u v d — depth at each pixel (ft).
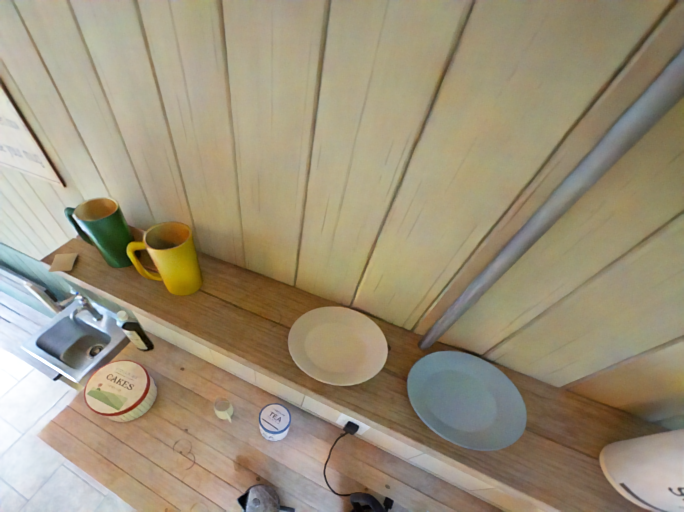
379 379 1.231
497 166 0.761
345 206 1.053
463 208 0.875
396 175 0.893
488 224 0.875
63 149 1.606
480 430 1.084
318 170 0.999
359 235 1.117
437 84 0.699
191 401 3.017
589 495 0.981
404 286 1.201
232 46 0.841
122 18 0.930
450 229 0.939
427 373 1.210
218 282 1.563
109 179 1.614
